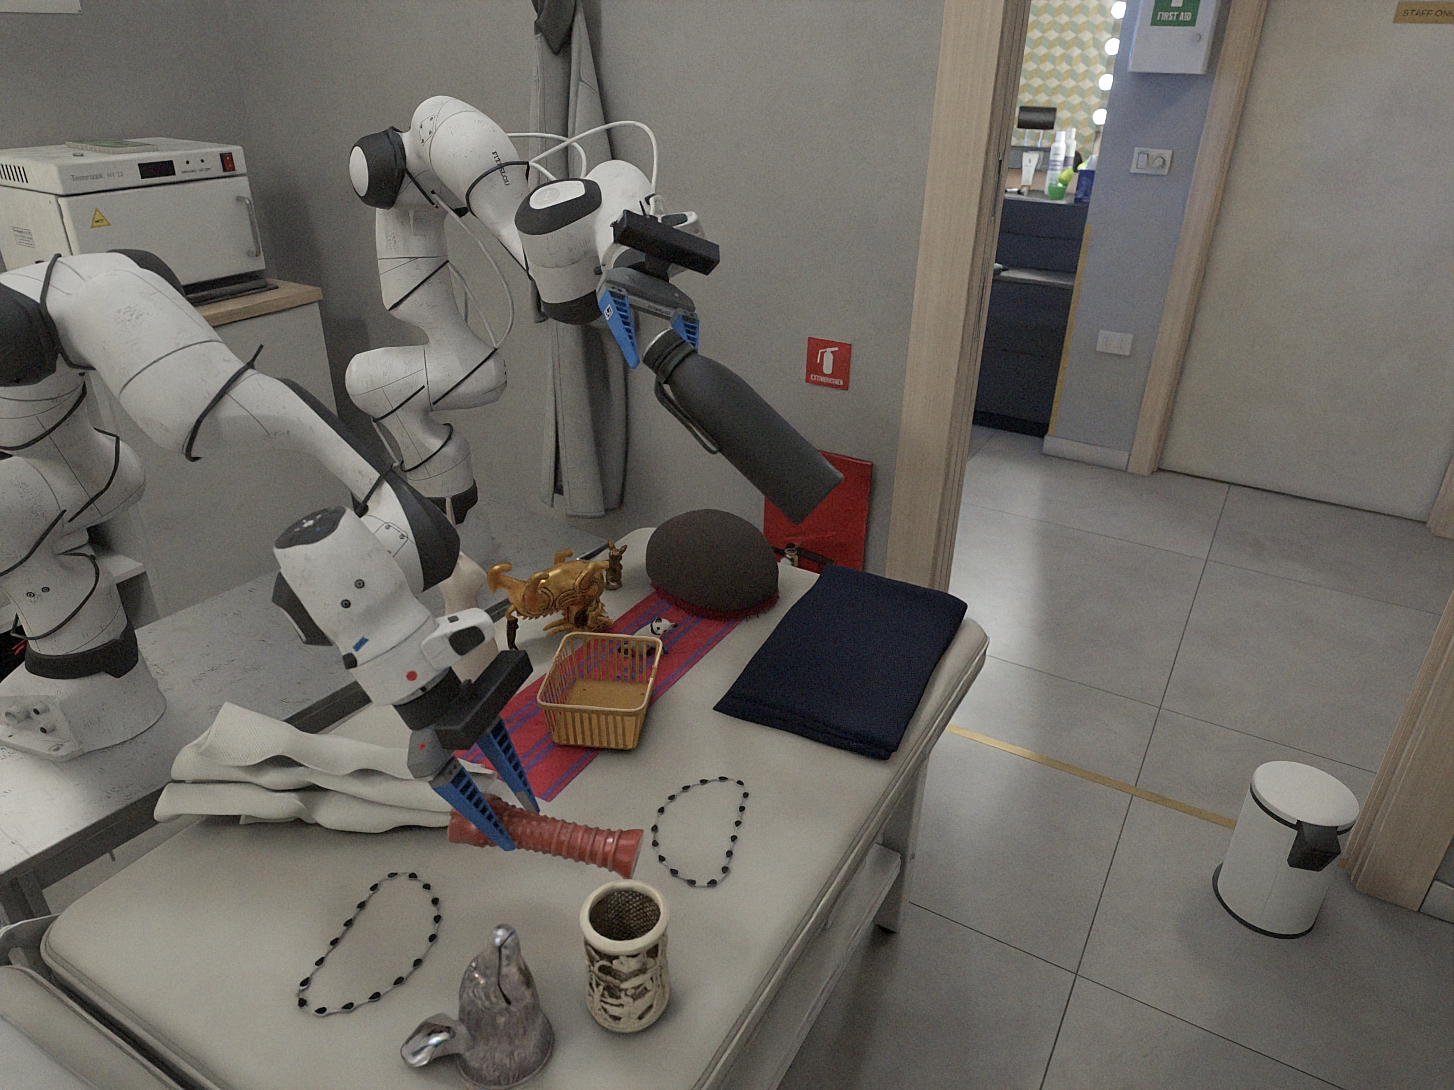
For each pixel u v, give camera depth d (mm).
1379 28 2939
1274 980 1731
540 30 1920
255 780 1132
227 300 2310
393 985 961
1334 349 3319
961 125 1732
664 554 1590
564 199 1189
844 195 1903
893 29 1740
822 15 1792
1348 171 3111
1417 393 3249
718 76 1937
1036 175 4064
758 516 2310
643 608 1597
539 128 1993
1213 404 3577
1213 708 2431
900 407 2018
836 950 1515
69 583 1216
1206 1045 1616
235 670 1465
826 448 2144
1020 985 1712
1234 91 3103
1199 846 2015
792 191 1953
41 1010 943
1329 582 3008
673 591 1593
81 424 1140
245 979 970
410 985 965
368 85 2397
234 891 1064
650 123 2053
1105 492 3572
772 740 1307
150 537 2221
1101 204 3435
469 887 1075
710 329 2175
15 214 2106
